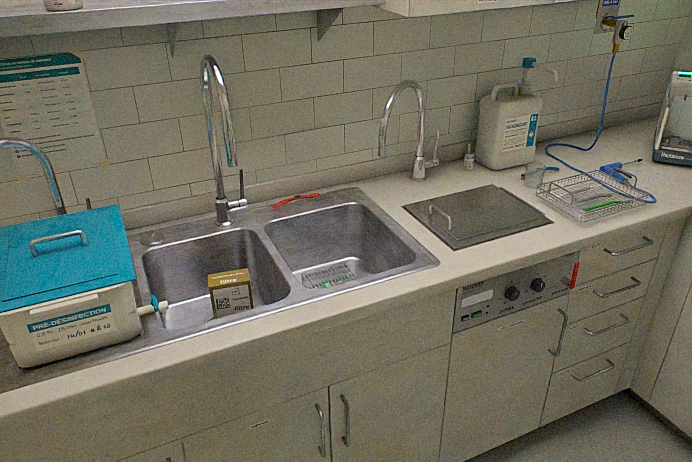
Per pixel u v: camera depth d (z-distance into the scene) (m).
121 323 1.153
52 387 1.068
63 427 1.106
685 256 1.763
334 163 1.798
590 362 1.889
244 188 1.683
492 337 1.583
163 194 1.600
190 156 1.583
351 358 1.372
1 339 1.196
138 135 1.495
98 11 1.133
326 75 1.647
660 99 2.338
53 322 1.085
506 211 1.631
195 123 1.546
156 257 1.514
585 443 2.004
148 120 1.488
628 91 2.232
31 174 1.423
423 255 1.448
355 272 1.720
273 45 1.539
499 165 1.888
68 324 1.101
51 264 1.159
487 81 1.910
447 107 1.888
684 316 1.815
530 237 1.523
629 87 2.224
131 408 1.155
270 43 1.533
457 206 1.662
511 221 1.579
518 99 1.828
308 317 1.240
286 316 1.244
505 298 1.526
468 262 1.421
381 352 1.409
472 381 1.640
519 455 1.965
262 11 1.271
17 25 1.085
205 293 1.624
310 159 1.753
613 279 1.714
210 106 1.432
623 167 1.914
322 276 1.696
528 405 1.843
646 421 2.085
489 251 1.464
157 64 1.434
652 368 1.980
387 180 1.850
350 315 1.272
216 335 1.192
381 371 1.443
